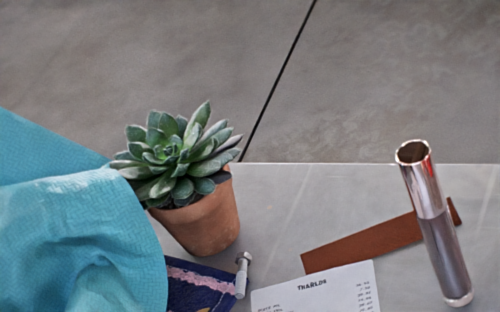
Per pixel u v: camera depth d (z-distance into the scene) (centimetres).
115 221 71.7
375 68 220.3
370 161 203.4
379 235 74.2
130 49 251.5
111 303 70.5
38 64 259.3
